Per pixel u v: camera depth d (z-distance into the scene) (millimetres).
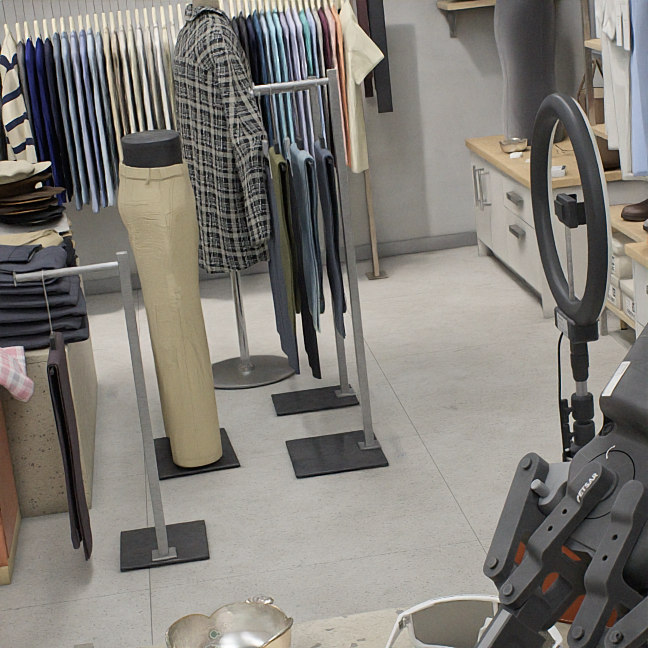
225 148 4911
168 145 4261
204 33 4874
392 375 5143
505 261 6127
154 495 3818
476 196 6322
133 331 3709
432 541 3816
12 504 4083
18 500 4229
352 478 4280
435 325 5668
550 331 5444
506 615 627
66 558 3948
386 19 6555
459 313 5791
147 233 4265
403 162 6716
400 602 3510
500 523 660
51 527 4161
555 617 637
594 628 587
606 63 4210
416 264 6604
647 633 569
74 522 3707
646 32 3772
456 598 1341
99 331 6076
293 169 4312
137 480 4438
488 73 6667
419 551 3767
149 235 4264
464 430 4559
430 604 1344
